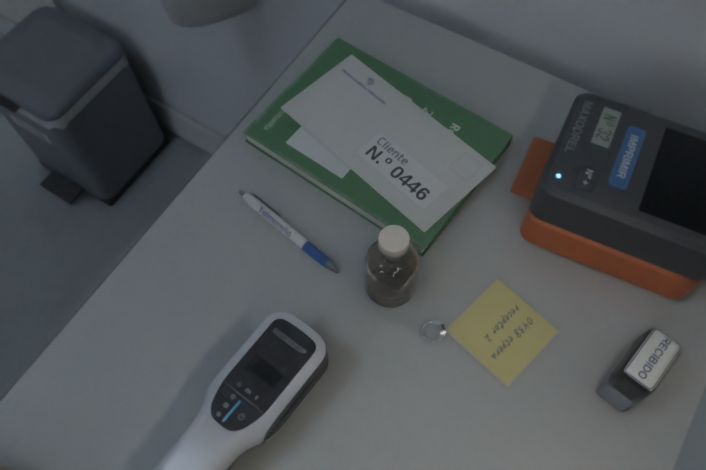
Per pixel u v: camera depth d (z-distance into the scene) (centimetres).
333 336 61.7
